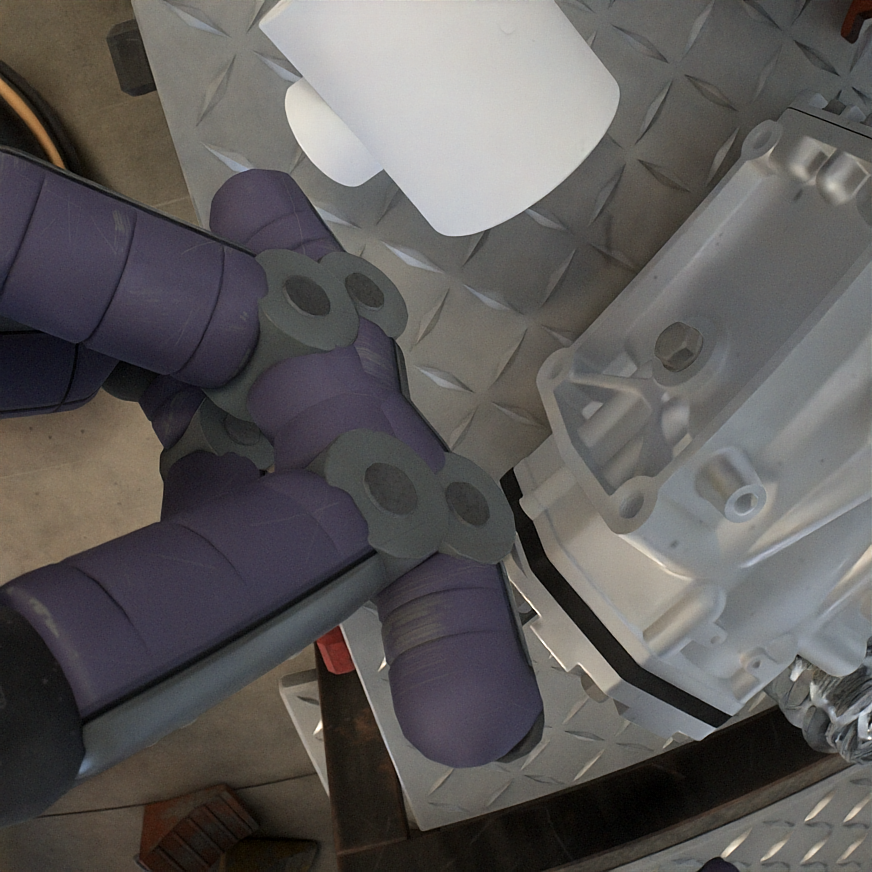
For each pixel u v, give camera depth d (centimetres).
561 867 39.5
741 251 31.2
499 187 26.8
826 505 23.6
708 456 24.5
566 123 26.5
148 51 33.7
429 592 10.5
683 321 30.6
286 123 34.5
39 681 6.5
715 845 40.0
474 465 12.5
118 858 154.3
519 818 43.8
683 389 28.3
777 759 41.6
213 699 7.7
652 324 33.0
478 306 36.4
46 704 6.4
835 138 28.8
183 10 33.4
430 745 9.1
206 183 34.7
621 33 35.0
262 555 9.0
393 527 10.5
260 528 9.3
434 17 25.5
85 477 137.6
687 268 33.5
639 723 25.1
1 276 11.2
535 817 43.6
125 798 150.9
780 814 40.1
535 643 39.9
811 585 24.7
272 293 13.0
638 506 25.8
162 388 16.7
